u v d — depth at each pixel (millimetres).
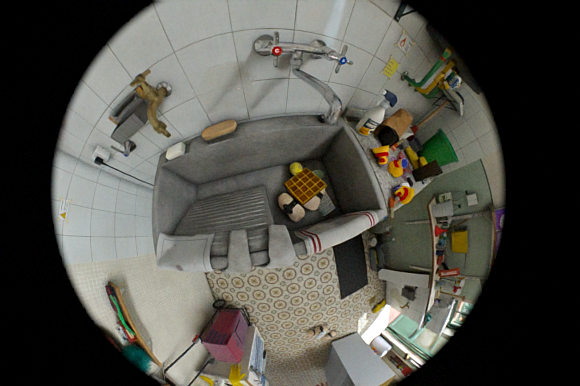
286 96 313
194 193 575
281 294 903
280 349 593
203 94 220
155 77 95
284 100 329
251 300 864
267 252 267
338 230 283
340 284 928
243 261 243
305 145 516
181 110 232
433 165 227
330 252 1050
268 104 334
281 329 735
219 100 263
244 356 291
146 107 135
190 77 153
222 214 423
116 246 183
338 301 858
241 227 347
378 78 205
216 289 873
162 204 316
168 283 437
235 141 379
